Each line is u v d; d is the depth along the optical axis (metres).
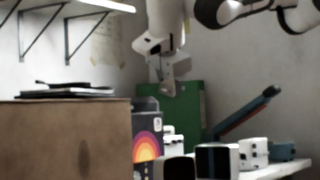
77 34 2.150
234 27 2.358
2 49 1.821
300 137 2.218
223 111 2.383
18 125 0.899
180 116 2.300
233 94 2.361
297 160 2.068
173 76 1.462
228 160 1.594
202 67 2.432
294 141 2.230
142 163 1.495
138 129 1.488
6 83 1.828
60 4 1.812
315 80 2.188
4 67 1.824
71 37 2.119
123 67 2.395
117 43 2.365
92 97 1.373
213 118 2.406
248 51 2.328
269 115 2.282
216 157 1.622
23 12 1.911
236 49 2.354
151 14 1.412
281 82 2.257
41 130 0.941
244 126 2.336
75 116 1.014
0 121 0.868
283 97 2.253
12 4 1.780
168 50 1.461
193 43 2.453
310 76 2.198
